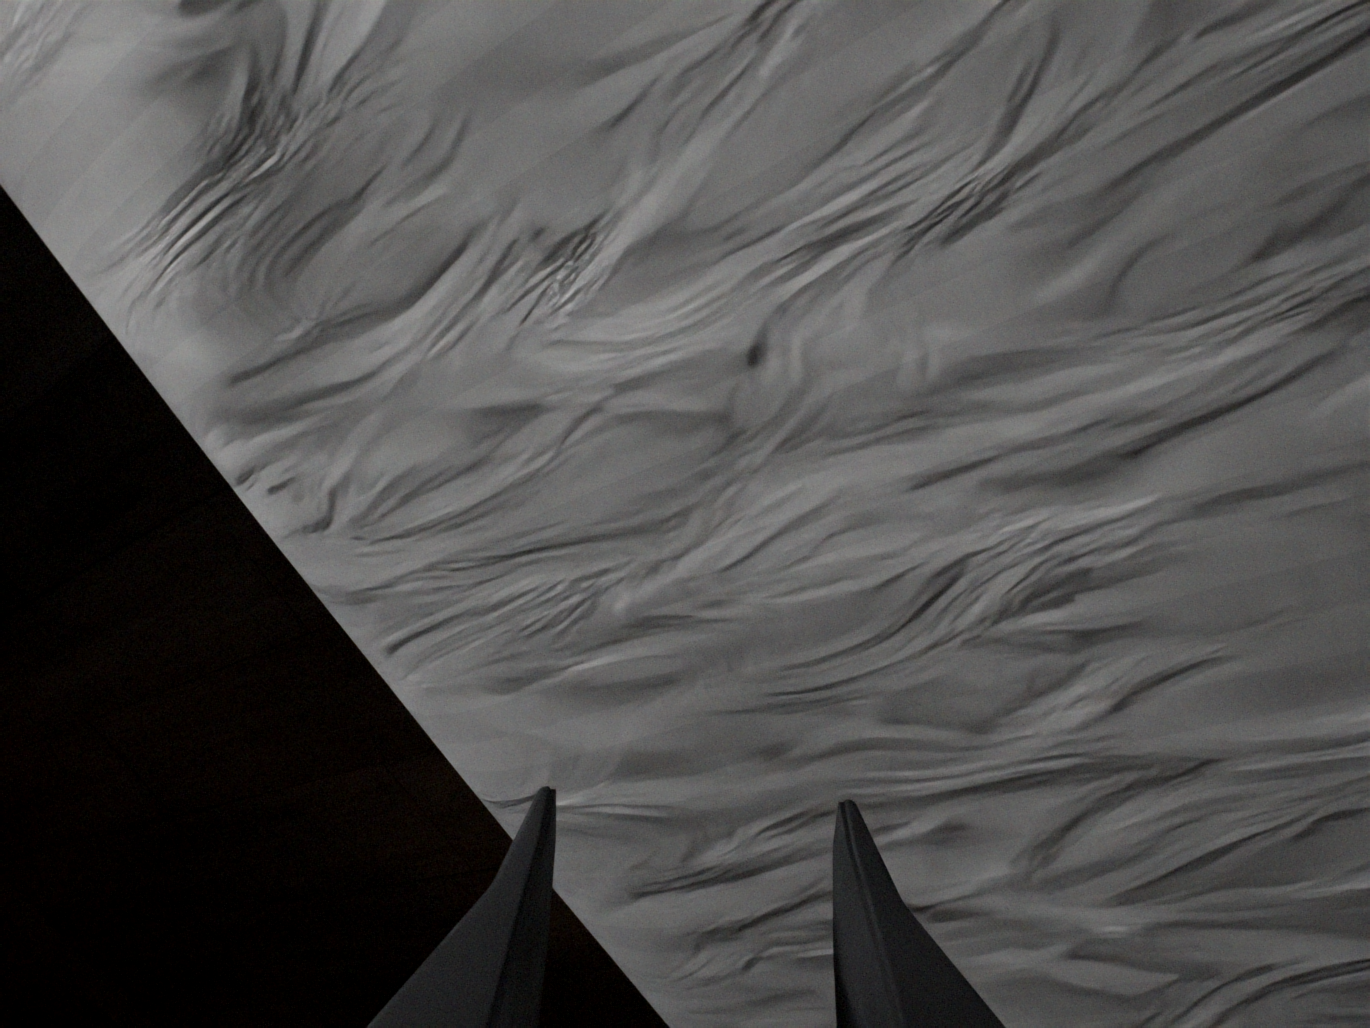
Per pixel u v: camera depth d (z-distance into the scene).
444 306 0.278
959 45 0.206
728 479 0.278
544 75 0.238
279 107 0.264
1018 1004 0.345
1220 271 0.211
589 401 0.280
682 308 0.257
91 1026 2.480
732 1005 0.392
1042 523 0.254
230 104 0.267
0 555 1.544
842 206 0.231
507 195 0.257
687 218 0.245
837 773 0.318
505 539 0.311
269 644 1.418
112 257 0.307
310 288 0.287
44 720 1.757
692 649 0.311
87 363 1.259
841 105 0.220
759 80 0.223
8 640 1.663
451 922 1.626
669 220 0.247
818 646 0.296
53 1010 2.523
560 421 0.286
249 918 1.864
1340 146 0.192
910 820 0.319
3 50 0.280
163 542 1.386
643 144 0.239
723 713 0.320
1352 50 0.184
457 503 0.309
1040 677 0.277
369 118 0.258
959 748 0.298
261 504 0.347
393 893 1.641
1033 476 0.248
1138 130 0.203
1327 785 0.264
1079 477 0.245
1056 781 0.292
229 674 1.489
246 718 1.531
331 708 1.444
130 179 0.288
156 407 1.256
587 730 0.340
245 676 1.477
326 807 1.579
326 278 0.284
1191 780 0.277
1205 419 0.228
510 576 0.317
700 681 0.317
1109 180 0.210
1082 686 0.274
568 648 0.325
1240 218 0.205
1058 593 0.262
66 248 0.319
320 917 1.767
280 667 1.437
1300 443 0.223
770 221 0.238
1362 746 0.254
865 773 0.315
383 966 1.779
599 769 0.348
